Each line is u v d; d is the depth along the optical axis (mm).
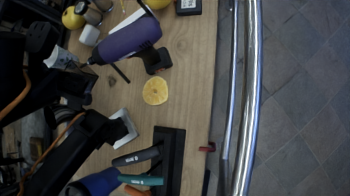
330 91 1008
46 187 233
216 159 1158
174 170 440
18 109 152
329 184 954
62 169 266
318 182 980
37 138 1317
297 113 1059
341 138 963
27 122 1426
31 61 180
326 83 1018
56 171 259
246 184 237
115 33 285
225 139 739
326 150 988
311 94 1042
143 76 482
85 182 345
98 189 358
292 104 1070
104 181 392
